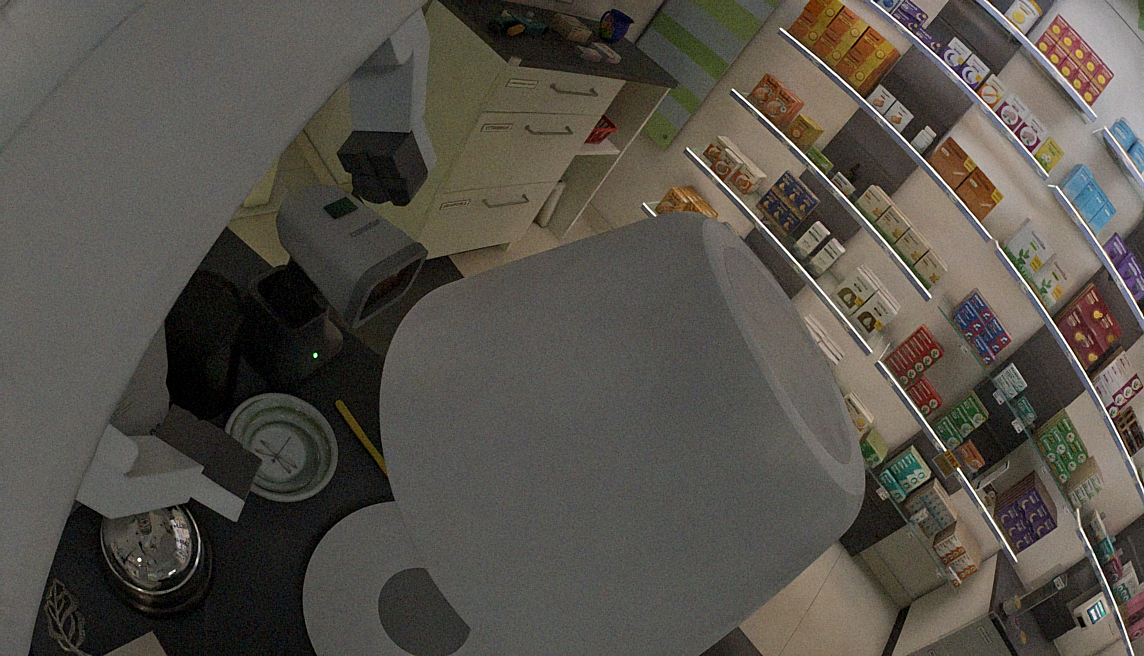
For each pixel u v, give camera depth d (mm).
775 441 157
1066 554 1719
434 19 1634
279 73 79
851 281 1989
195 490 90
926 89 1720
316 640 352
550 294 191
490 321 196
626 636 173
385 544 430
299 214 388
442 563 172
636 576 165
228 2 64
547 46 1679
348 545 413
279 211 400
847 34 1724
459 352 193
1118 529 1530
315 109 91
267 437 439
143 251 64
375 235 402
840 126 2049
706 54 2289
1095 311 1416
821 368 241
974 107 1677
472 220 2052
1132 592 1352
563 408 169
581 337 176
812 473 161
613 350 170
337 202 402
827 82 2026
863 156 1957
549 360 176
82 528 305
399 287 447
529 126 1801
